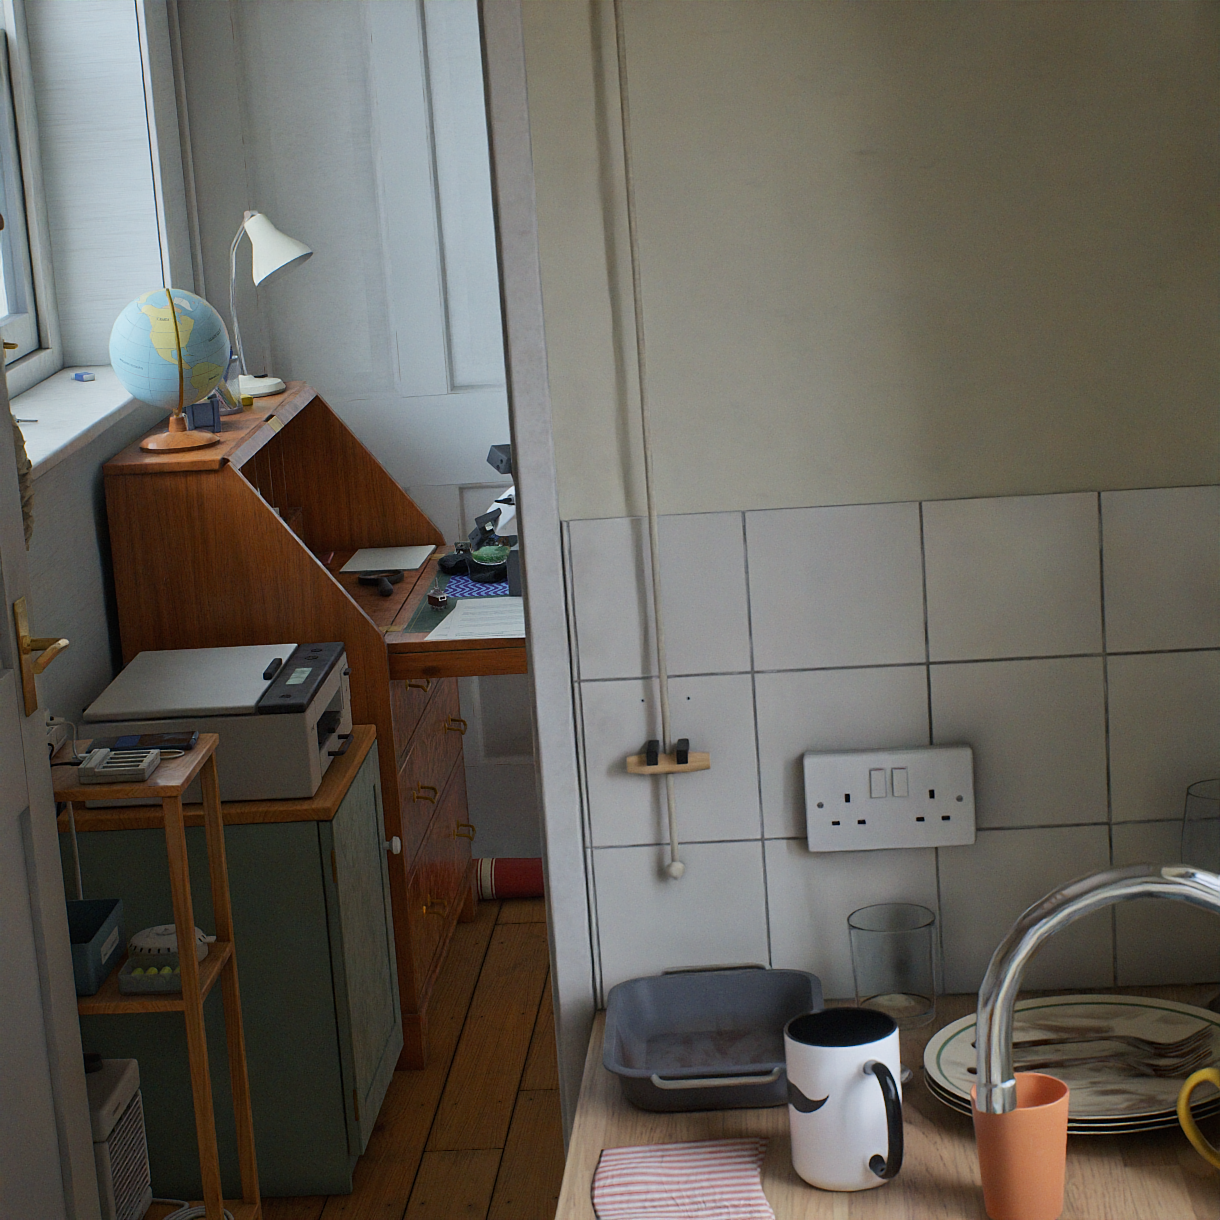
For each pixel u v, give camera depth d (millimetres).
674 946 2684
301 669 4705
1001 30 2497
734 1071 2420
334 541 5795
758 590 2608
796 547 2597
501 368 5924
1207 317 2539
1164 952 2657
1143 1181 2261
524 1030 5277
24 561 3876
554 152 2543
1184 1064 2421
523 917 5893
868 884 2660
